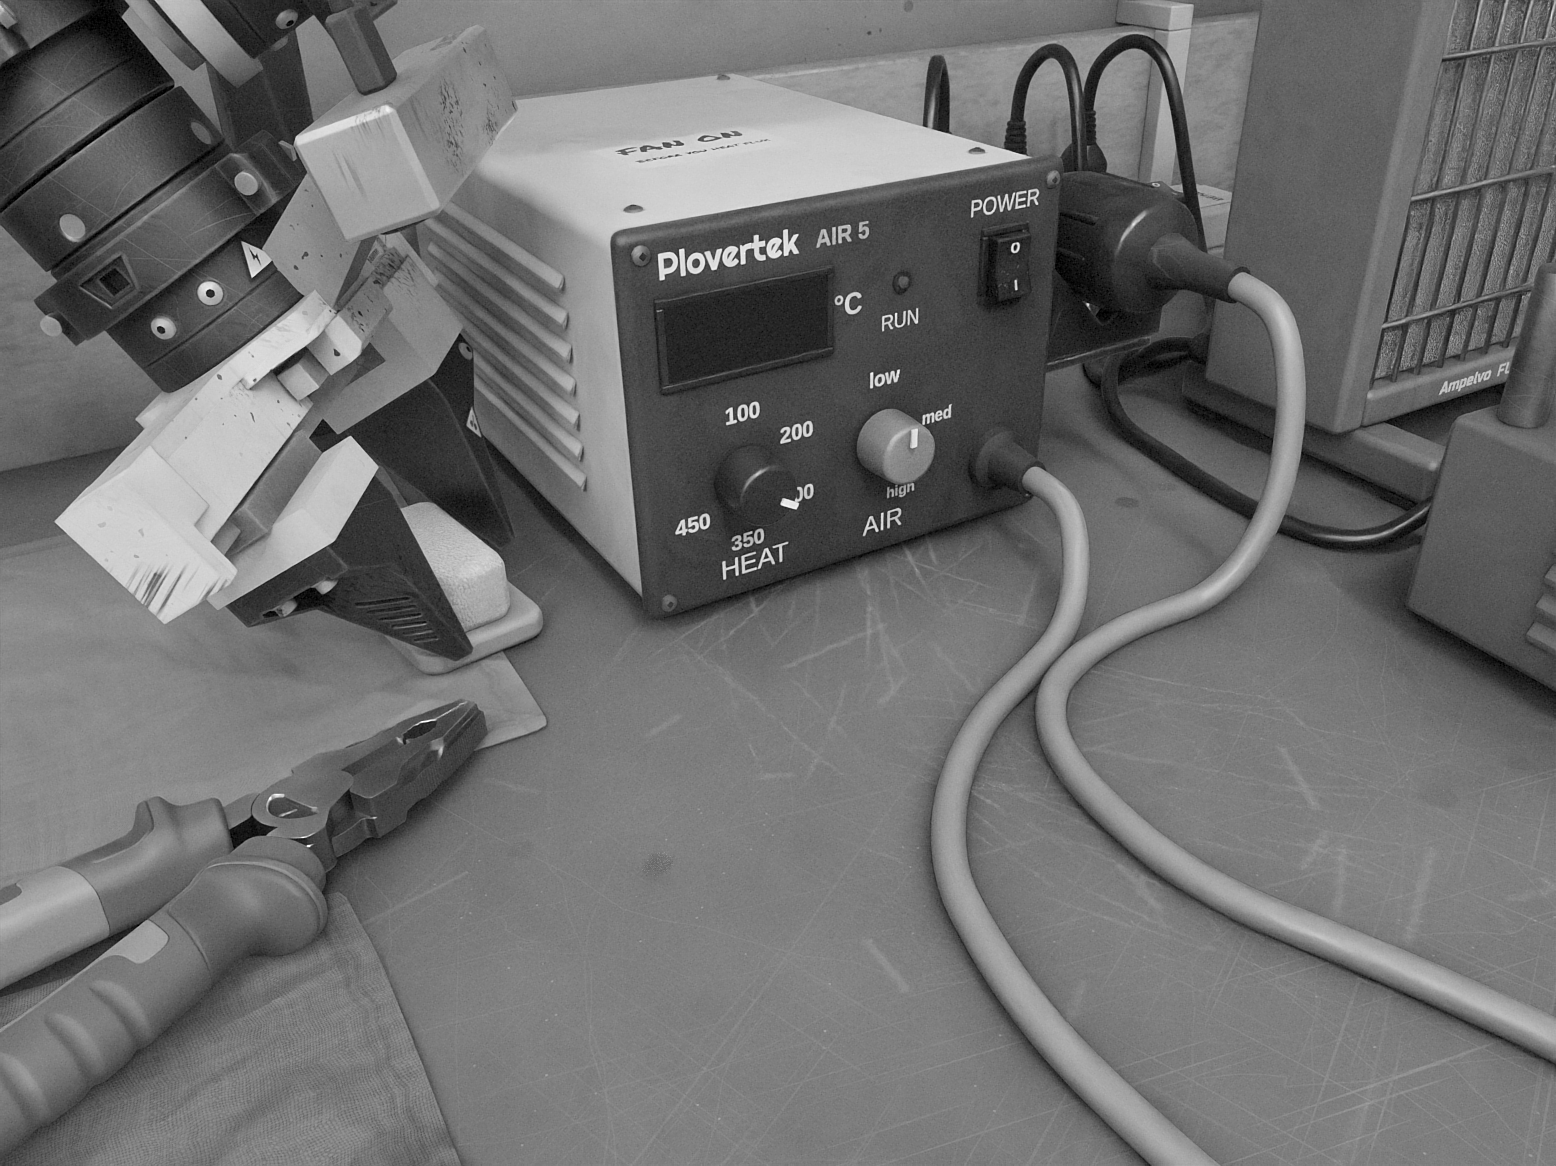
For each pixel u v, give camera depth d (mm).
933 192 378
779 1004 276
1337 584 419
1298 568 428
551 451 433
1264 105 450
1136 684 374
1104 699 368
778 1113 253
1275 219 459
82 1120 254
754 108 482
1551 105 445
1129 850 310
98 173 307
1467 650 385
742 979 282
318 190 288
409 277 406
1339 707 362
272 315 332
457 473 412
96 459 526
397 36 549
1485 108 435
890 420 397
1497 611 360
